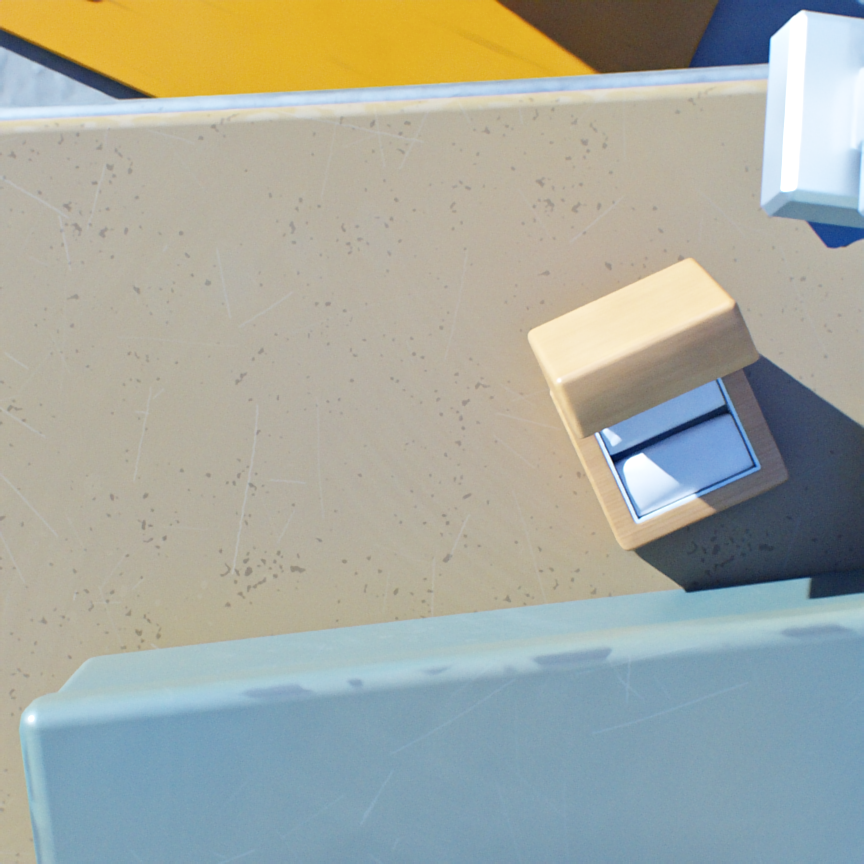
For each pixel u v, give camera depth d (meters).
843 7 1.308
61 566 0.600
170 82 1.309
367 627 0.591
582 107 0.585
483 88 0.590
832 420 0.591
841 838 0.517
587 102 0.585
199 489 0.597
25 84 1.324
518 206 0.588
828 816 0.517
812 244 0.587
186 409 0.595
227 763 0.520
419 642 0.556
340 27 1.304
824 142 0.360
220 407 0.595
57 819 0.522
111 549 0.599
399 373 0.593
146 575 0.599
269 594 0.599
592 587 0.596
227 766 0.520
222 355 0.593
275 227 0.590
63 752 0.520
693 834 0.518
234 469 0.596
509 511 0.595
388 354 0.592
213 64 1.307
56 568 0.600
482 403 0.593
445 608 0.598
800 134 0.359
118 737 0.520
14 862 0.607
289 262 0.591
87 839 0.522
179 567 0.599
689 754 0.517
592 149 0.586
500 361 0.592
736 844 0.518
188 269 0.592
